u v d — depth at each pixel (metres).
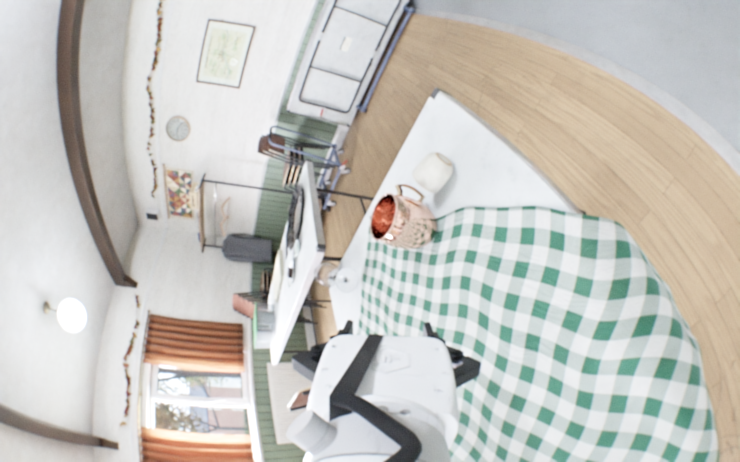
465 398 0.347
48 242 1.094
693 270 0.374
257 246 3.948
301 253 1.438
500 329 0.324
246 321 3.188
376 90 2.629
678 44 0.320
